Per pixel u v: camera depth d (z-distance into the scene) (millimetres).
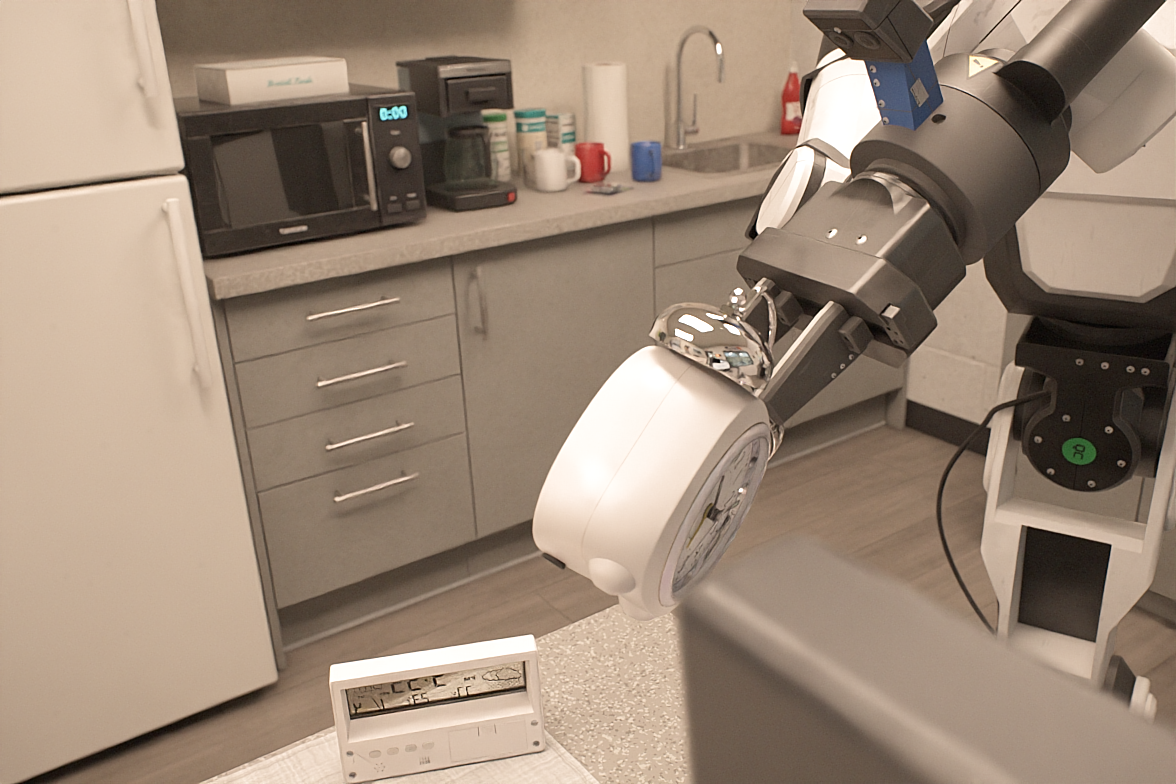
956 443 3279
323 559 2325
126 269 1827
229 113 2037
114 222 1794
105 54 1714
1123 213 848
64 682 1971
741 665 150
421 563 2559
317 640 2445
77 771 2063
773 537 2801
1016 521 1054
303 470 2236
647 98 3184
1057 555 1083
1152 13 504
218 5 2422
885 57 496
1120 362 940
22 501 1837
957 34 561
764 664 147
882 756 130
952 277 516
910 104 508
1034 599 1123
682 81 3241
